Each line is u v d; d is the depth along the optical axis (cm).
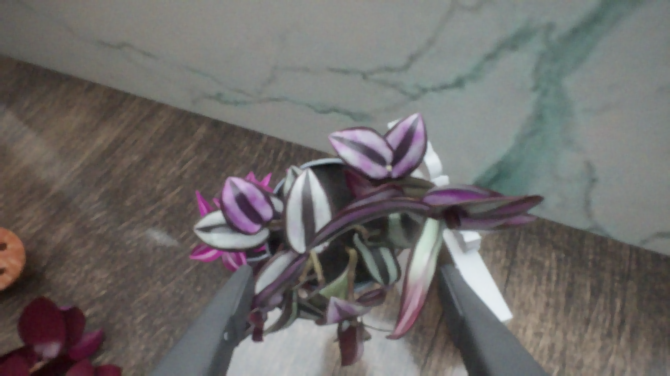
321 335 49.6
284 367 47.7
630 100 38.7
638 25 33.3
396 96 50.1
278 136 67.6
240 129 69.4
